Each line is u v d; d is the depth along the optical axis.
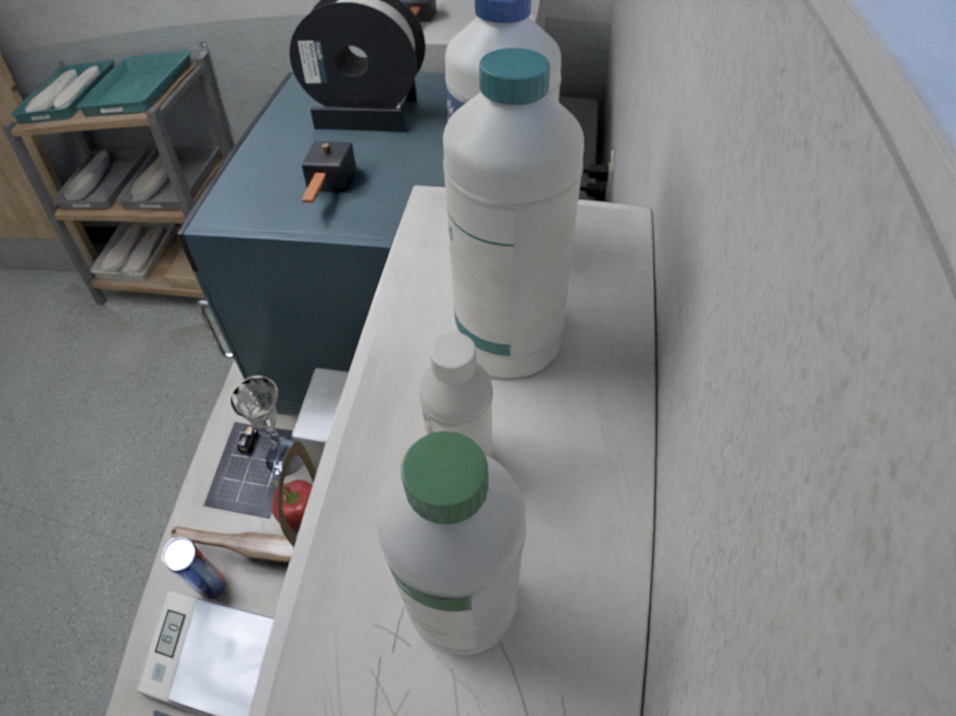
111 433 2.151
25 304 2.572
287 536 0.739
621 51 1.249
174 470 2.060
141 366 2.332
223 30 1.869
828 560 0.160
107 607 1.758
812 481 0.182
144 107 1.734
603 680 0.370
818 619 0.158
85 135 2.224
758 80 0.272
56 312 2.529
